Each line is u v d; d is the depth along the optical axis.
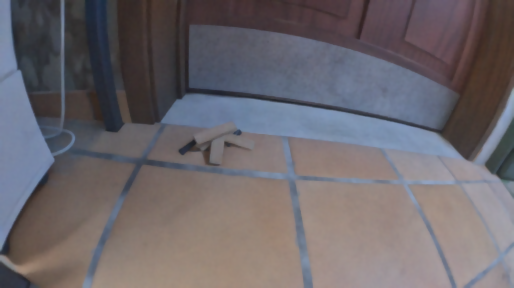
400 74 0.488
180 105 0.473
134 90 0.340
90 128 0.352
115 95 0.332
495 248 0.209
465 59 0.425
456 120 0.544
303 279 0.202
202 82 0.508
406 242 0.246
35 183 0.179
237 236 0.237
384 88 0.519
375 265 0.217
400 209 0.301
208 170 0.321
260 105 0.528
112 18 0.257
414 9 0.368
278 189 0.310
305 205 0.291
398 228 0.268
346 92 0.532
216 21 0.413
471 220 0.281
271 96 0.542
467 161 0.500
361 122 0.550
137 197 0.253
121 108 0.363
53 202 0.200
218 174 0.316
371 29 0.418
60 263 0.141
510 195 0.372
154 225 0.226
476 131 0.454
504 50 0.278
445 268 0.201
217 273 0.195
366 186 0.340
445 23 0.371
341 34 0.444
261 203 0.284
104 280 0.152
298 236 0.249
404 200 0.320
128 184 0.268
